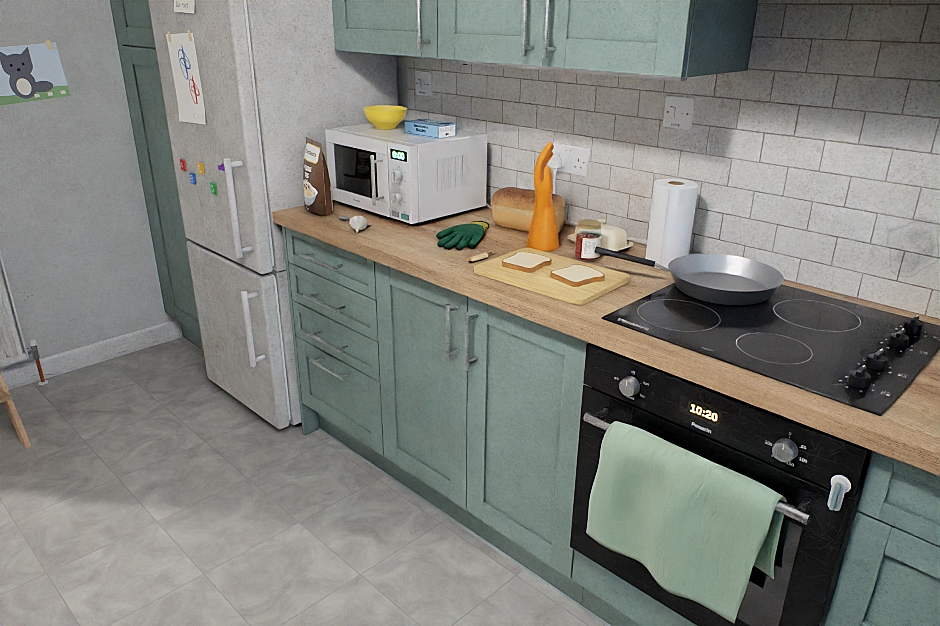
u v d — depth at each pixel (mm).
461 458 2104
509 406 1898
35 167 2953
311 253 2365
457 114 2546
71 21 2895
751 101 1802
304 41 2363
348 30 2342
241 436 2794
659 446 1458
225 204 2545
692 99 1901
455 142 2286
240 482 2524
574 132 2211
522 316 1715
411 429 2266
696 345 1481
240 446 2730
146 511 2375
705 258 1885
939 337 1529
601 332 1555
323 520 2342
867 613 1338
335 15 2367
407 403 2240
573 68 1768
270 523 2326
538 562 2087
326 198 2374
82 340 3291
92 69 2999
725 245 1960
